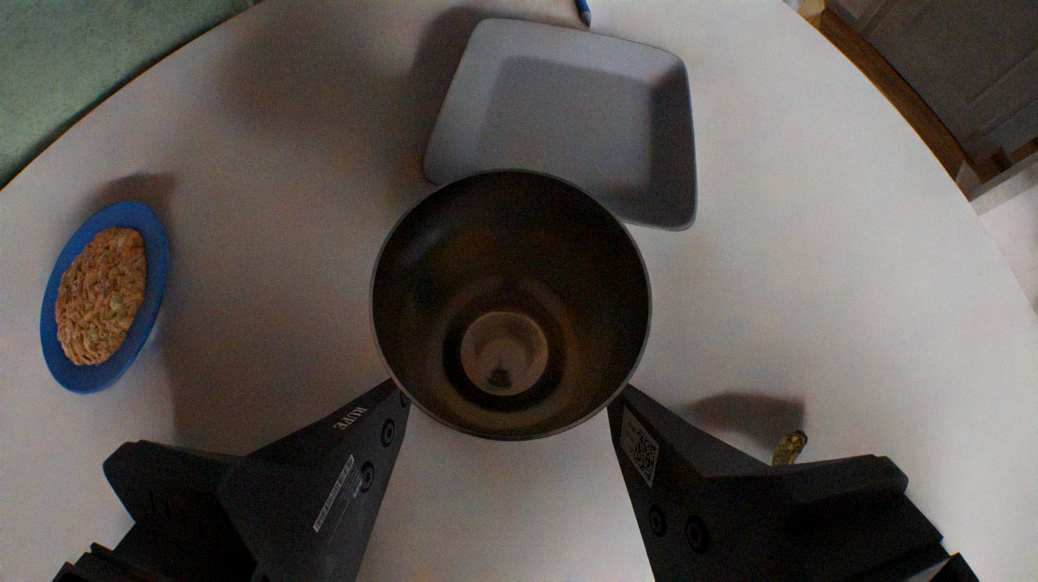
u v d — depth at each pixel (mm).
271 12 291
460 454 184
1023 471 185
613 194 230
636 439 96
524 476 182
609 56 264
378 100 254
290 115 247
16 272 187
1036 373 219
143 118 244
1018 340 230
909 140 300
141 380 177
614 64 265
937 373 213
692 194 217
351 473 79
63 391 166
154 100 251
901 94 1504
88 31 254
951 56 1248
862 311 225
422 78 263
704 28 314
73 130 238
